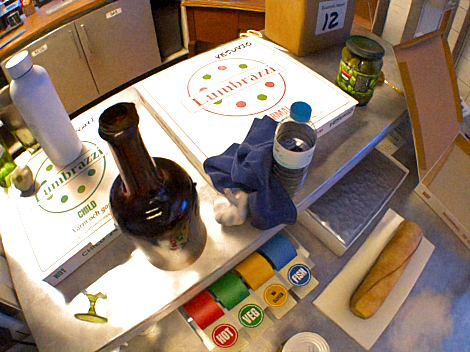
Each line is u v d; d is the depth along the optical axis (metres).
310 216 0.586
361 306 0.466
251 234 0.442
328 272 0.566
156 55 2.256
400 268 0.496
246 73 0.604
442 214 0.610
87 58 1.845
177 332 0.501
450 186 0.672
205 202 0.475
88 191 0.438
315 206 0.608
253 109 0.536
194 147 0.485
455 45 1.514
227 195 0.401
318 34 0.695
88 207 0.421
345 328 0.484
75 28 1.787
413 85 0.572
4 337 0.307
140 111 0.607
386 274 0.493
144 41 2.084
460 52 1.603
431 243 0.573
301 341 0.401
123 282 0.397
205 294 0.484
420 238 0.543
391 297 0.511
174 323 0.512
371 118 0.586
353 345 0.472
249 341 0.491
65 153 0.444
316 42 0.715
